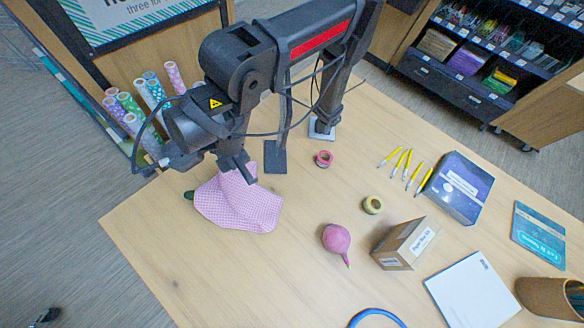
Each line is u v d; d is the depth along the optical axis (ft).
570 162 6.005
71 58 1.938
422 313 1.724
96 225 3.950
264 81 0.883
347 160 2.329
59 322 3.272
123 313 3.405
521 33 4.714
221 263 1.733
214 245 1.790
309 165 2.248
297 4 8.343
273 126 2.434
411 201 2.182
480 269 1.900
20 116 4.812
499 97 5.191
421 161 2.433
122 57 2.280
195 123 0.831
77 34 1.851
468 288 1.814
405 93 6.601
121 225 1.783
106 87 2.324
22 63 5.517
